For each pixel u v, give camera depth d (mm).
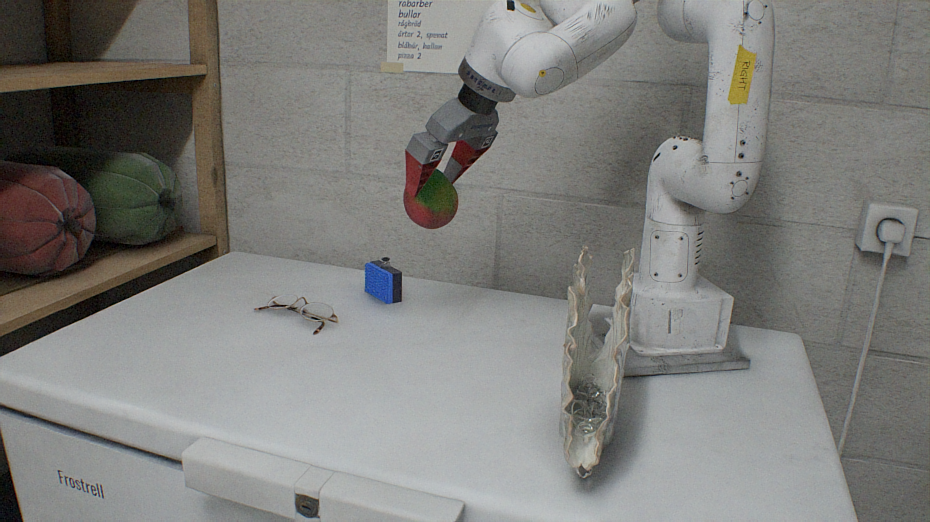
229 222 1443
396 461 702
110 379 832
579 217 1211
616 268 1217
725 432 777
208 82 1313
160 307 1059
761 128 782
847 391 1150
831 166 1059
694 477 692
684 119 1110
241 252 1340
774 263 1130
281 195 1385
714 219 1140
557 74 769
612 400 615
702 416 810
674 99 1106
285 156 1357
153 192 1245
